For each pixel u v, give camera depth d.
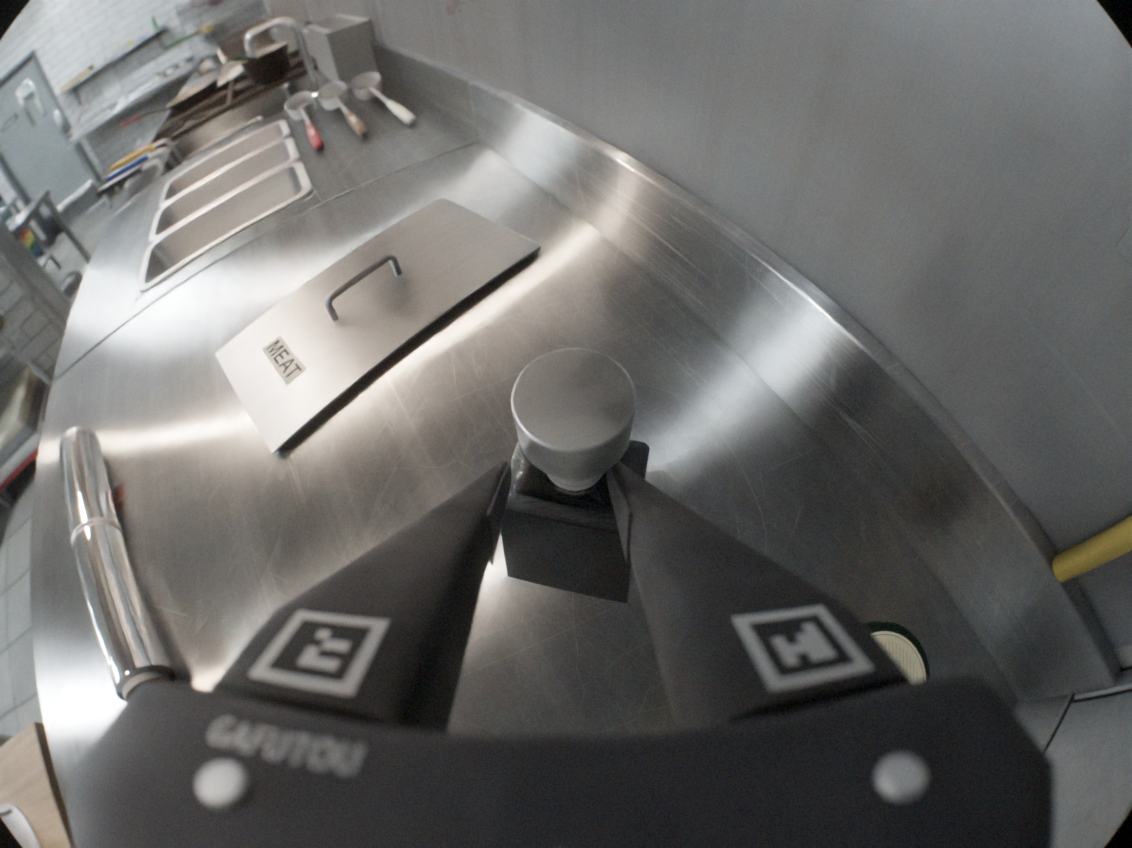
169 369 0.404
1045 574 0.173
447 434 0.348
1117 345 0.111
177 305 0.463
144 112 2.796
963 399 0.215
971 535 0.225
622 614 0.276
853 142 0.200
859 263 0.243
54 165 2.404
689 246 0.358
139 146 2.765
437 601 0.080
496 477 0.159
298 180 0.652
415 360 0.387
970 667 0.229
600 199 0.433
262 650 0.059
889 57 0.148
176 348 0.421
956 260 0.182
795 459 0.326
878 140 0.185
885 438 0.270
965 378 0.208
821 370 0.298
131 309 0.475
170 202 0.644
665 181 0.353
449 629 0.078
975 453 0.212
